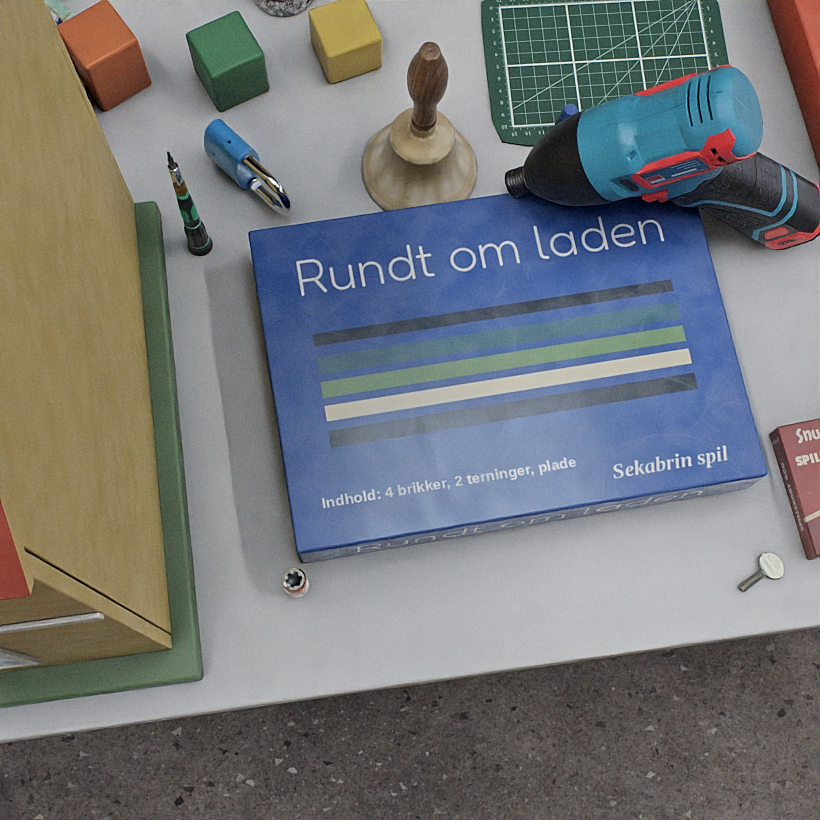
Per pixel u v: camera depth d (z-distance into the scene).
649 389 0.801
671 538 0.825
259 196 0.884
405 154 0.838
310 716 1.501
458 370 0.800
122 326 0.740
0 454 0.438
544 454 0.787
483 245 0.825
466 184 0.883
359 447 0.784
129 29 0.852
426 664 0.797
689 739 1.507
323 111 0.905
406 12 0.930
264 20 0.924
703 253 0.829
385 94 0.910
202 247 0.860
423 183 0.860
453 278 0.818
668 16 0.934
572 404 0.796
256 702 0.787
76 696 0.771
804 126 0.914
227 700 0.787
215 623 0.800
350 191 0.888
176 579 0.787
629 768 1.496
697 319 0.816
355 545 0.770
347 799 1.475
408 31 0.926
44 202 0.566
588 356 0.806
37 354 0.514
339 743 1.493
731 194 0.796
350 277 0.816
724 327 0.815
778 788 1.495
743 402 0.801
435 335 0.807
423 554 0.816
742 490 0.835
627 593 0.814
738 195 0.798
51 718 0.780
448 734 1.500
